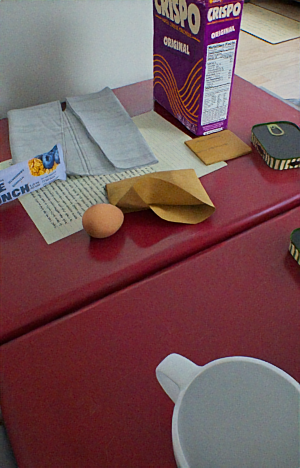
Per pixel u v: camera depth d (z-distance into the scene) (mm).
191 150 641
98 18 805
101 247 495
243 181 584
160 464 324
